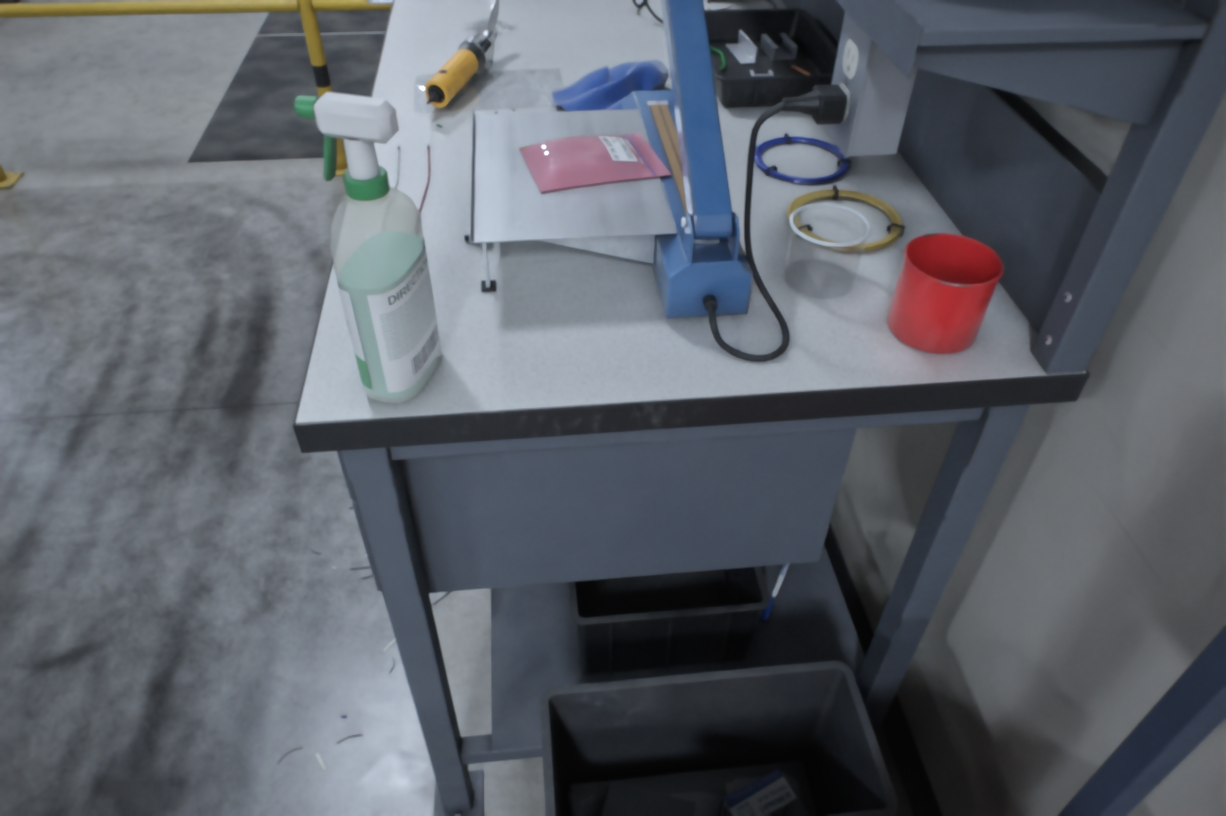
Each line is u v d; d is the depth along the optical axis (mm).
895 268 969
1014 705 1090
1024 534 1043
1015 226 911
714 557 1076
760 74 1365
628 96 1141
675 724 1149
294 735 1499
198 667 1593
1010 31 598
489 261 967
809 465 978
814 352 855
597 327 880
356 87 3539
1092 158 875
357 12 4205
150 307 2413
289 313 2402
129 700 1543
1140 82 653
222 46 3867
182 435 2040
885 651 1211
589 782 1232
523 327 878
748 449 948
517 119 1065
